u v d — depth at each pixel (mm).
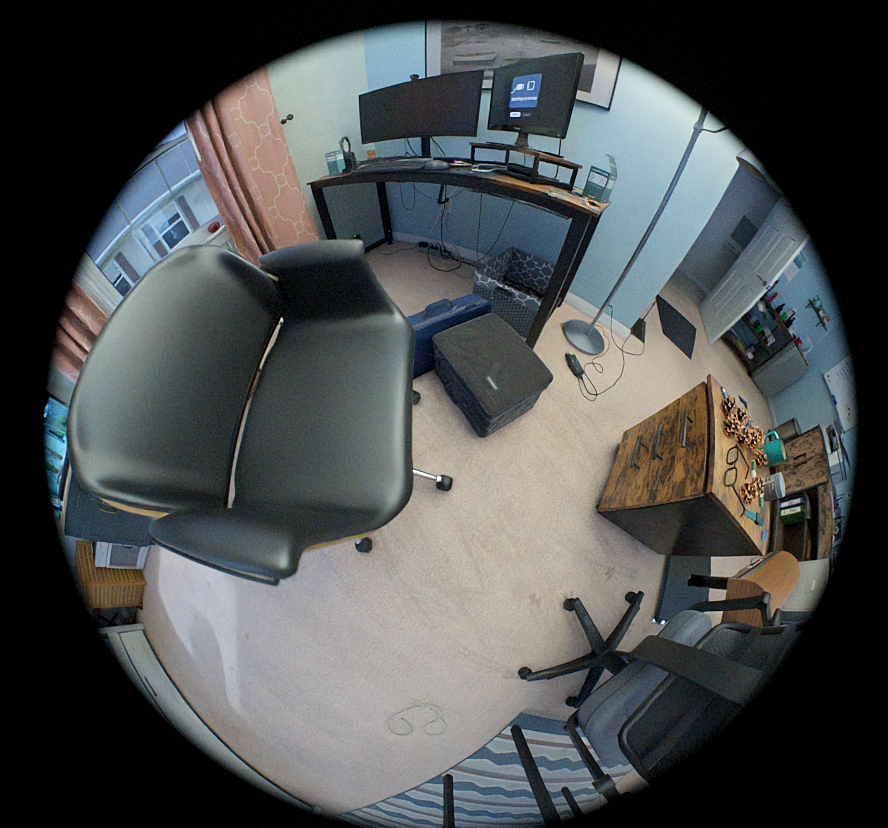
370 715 455
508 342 796
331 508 315
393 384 424
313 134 475
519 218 991
